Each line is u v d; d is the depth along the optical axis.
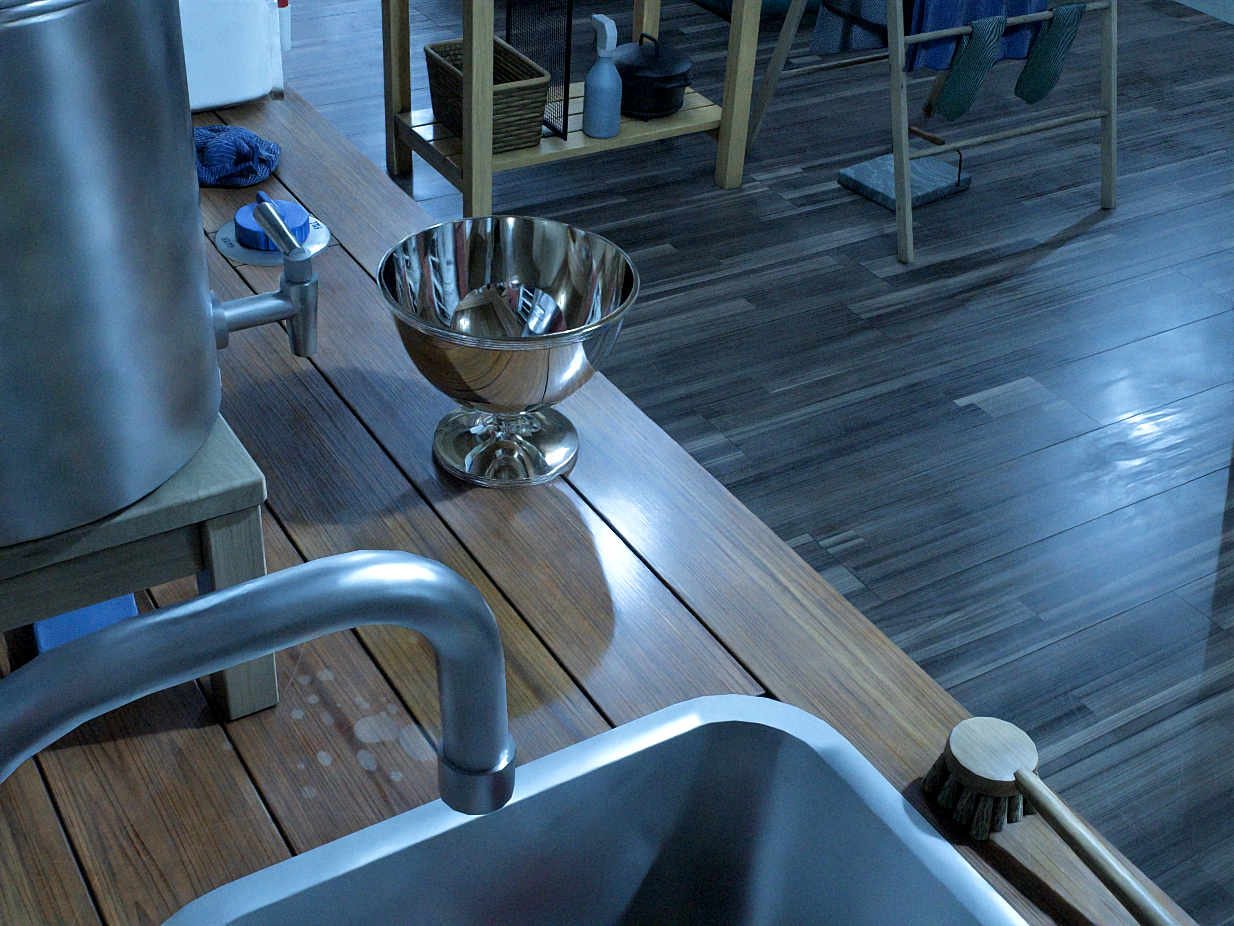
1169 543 2.470
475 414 1.027
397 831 0.740
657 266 3.140
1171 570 2.412
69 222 0.600
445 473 0.983
